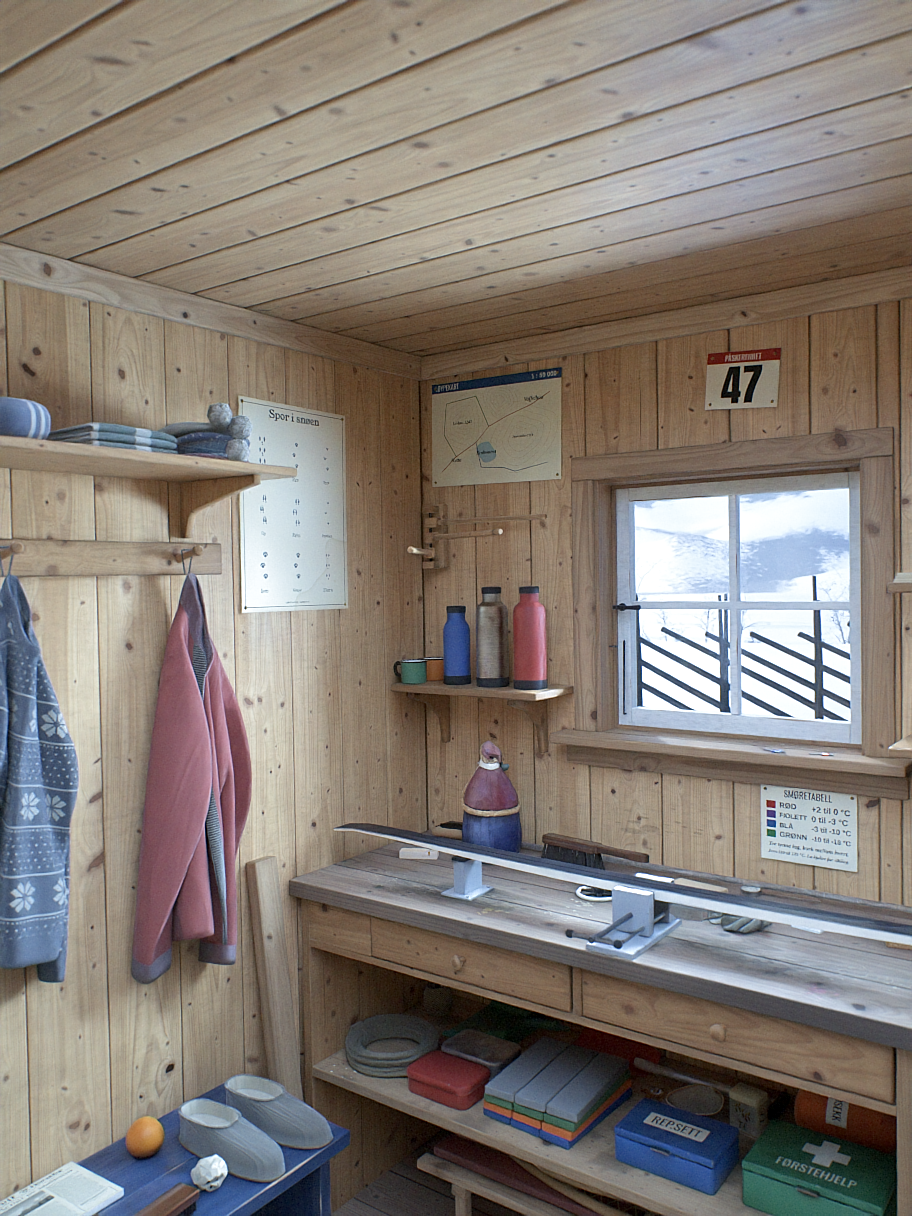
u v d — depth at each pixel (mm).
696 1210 1823
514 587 2630
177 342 2120
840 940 1922
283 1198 2057
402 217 1700
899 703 2069
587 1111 2046
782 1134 1916
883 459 2058
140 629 2044
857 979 1738
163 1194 1758
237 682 2263
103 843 1985
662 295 2207
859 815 2124
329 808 2503
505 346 2598
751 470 2239
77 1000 1928
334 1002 2453
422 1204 2480
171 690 2023
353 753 2576
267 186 1558
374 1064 2322
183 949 2140
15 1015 1825
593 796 2509
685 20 1109
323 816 2485
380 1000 2595
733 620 2364
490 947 2056
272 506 2341
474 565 2712
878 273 2047
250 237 1787
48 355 1876
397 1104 2230
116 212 1654
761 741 2305
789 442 2172
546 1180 2184
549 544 2561
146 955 1959
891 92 1287
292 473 2034
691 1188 1889
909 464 2043
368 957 2268
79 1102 1932
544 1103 2052
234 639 2258
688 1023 1799
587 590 2482
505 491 2637
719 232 1803
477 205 1651
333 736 2514
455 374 2711
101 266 1936
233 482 2018
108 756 1987
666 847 2394
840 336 2116
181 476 1997
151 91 1248
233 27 1107
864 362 2090
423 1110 2185
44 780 1785
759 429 2226
